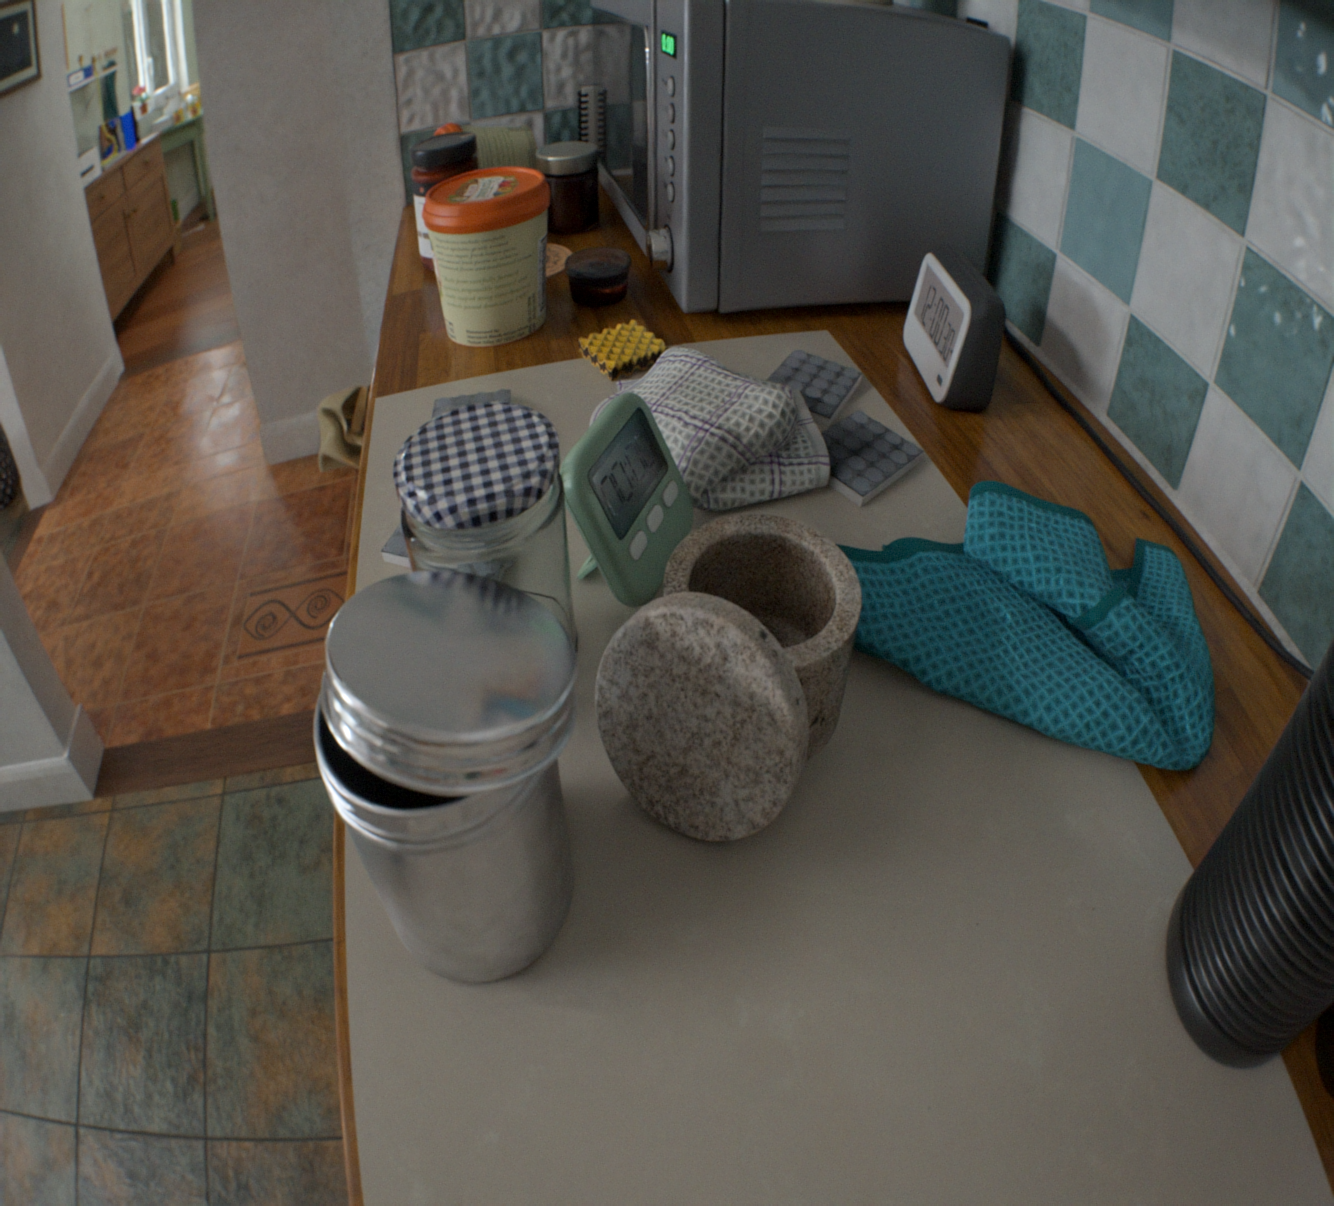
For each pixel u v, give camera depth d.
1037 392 0.602
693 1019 0.274
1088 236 0.545
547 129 0.944
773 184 0.583
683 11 0.489
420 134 0.897
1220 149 0.372
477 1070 0.257
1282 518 0.394
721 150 0.564
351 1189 0.220
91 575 1.881
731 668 0.287
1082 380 0.597
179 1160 0.891
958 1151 0.231
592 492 0.387
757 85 0.532
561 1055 0.263
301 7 1.493
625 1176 0.232
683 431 0.470
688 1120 0.247
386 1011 0.270
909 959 0.287
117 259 3.008
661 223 0.658
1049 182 0.576
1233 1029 0.217
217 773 1.440
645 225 0.711
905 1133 0.238
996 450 0.536
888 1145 0.236
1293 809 0.190
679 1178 0.232
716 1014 0.275
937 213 0.630
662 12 0.540
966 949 0.288
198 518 2.047
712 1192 0.228
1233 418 0.427
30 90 1.700
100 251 2.799
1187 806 0.324
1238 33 0.313
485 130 0.818
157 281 3.706
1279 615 0.405
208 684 1.611
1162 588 0.418
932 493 0.495
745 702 0.289
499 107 0.907
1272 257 0.354
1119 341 0.539
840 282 0.652
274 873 1.299
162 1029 1.048
